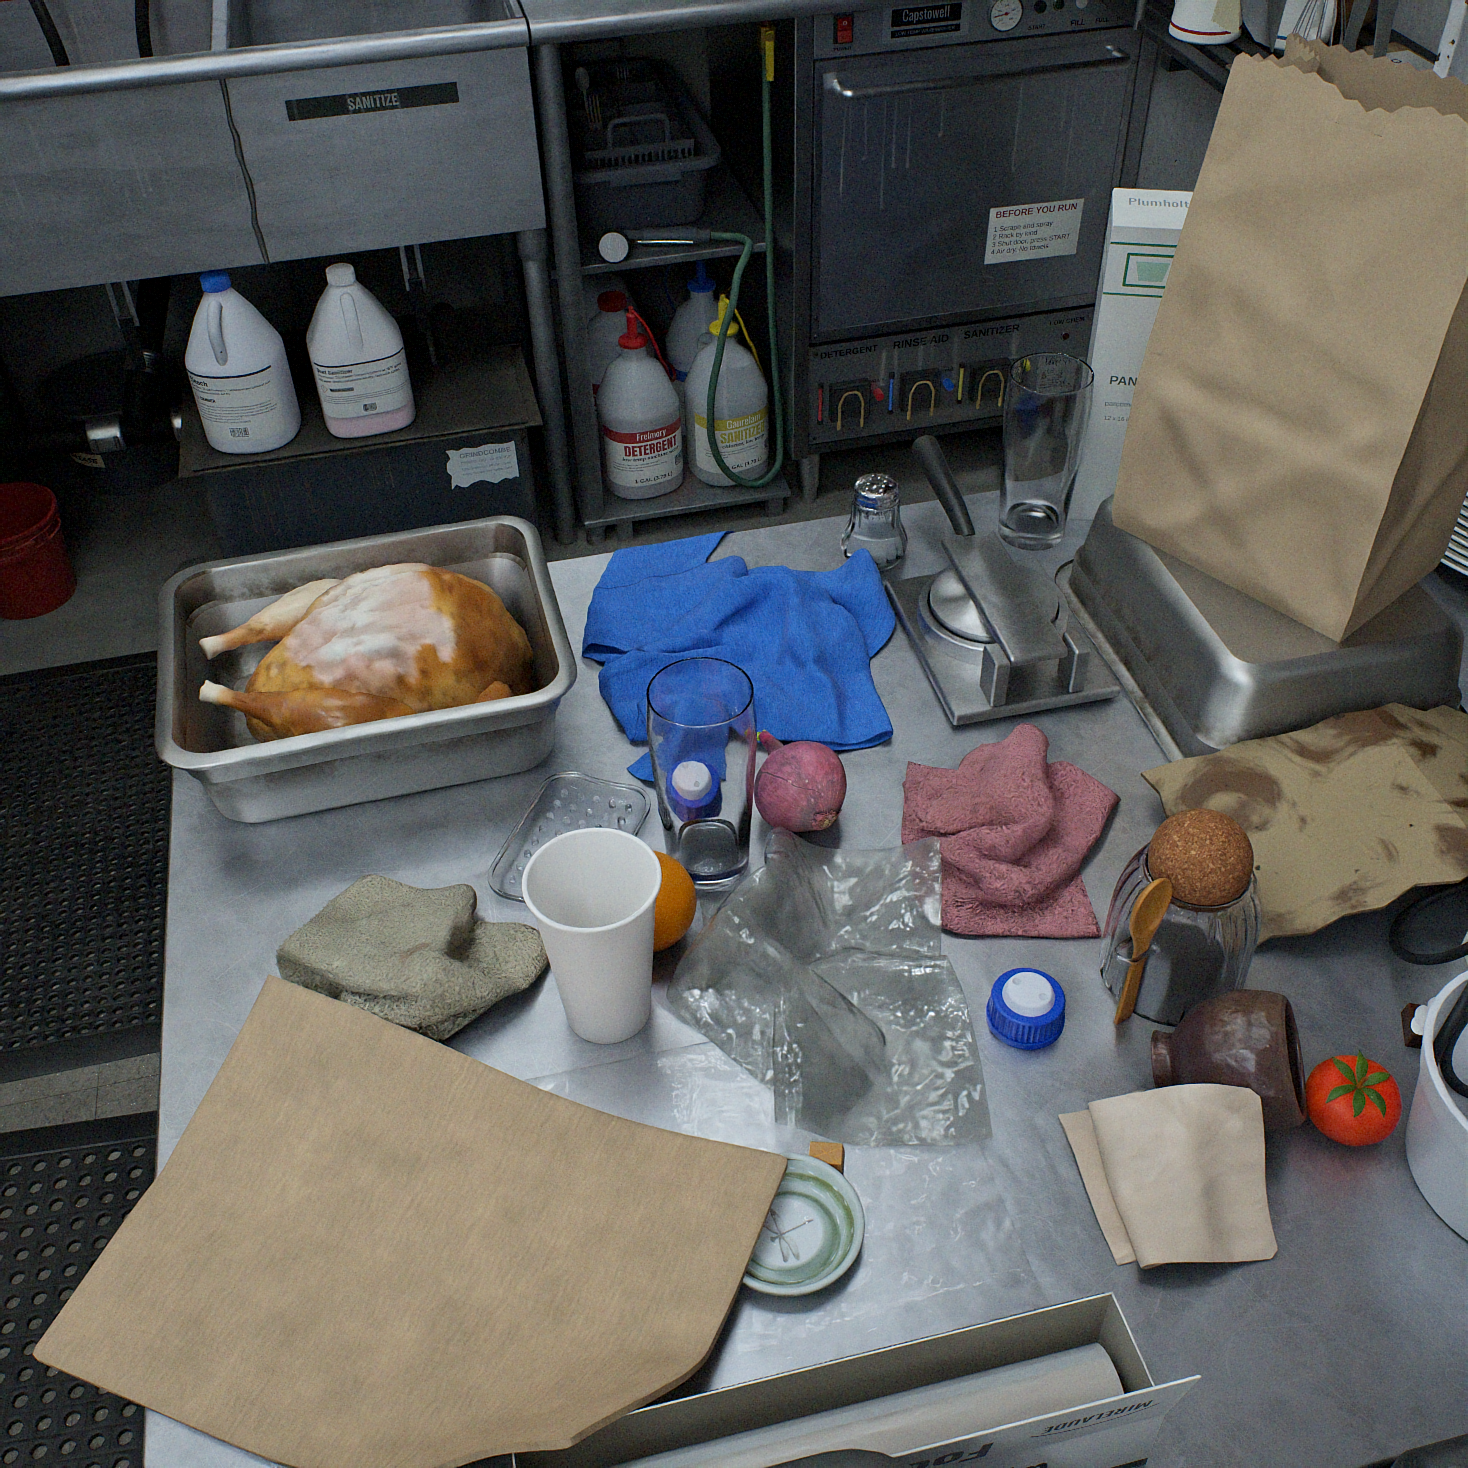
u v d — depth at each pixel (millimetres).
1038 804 1135
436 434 2542
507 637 1248
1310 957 1096
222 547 2599
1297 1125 957
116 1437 1662
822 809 1156
